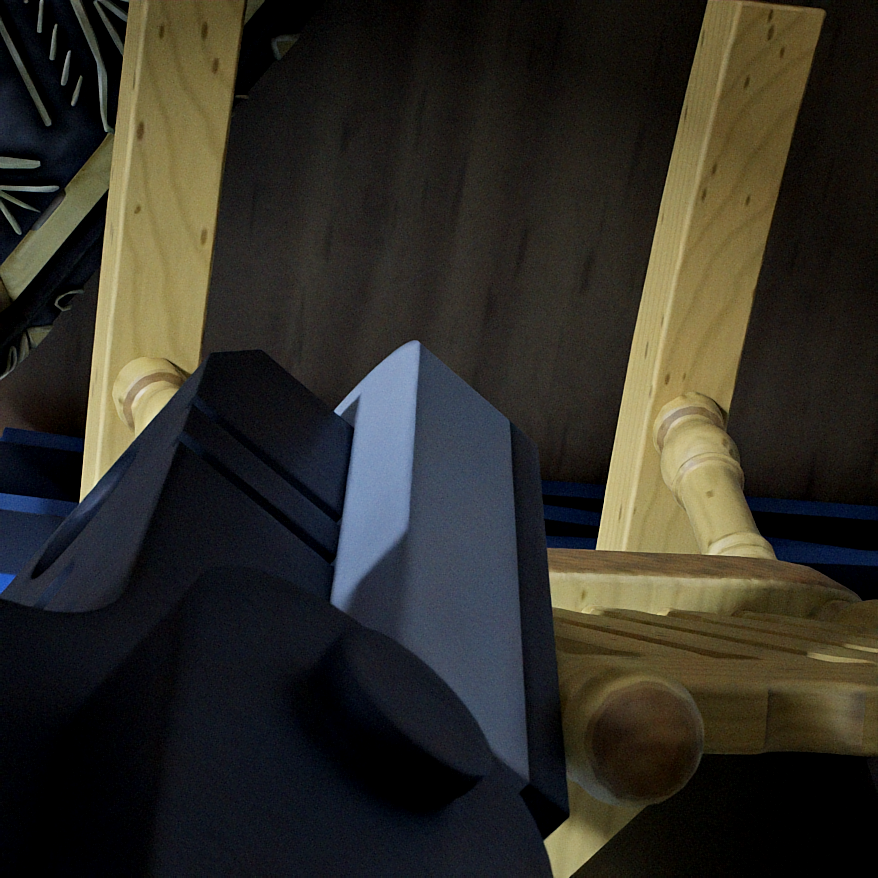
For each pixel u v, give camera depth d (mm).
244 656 54
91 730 54
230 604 56
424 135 366
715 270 156
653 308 159
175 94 141
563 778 67
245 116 365
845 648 103
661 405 160
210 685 51
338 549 80
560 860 133
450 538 76
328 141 367
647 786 69
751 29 148
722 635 108
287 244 376
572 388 389
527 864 57
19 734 55
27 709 56
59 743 56
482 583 75
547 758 67
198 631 53
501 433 91
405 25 357
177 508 72
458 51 359
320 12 356
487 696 67
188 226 146
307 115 365
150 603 66
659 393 159
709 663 85
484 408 92
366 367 387
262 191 371
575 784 131
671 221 156
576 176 370
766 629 115
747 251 156
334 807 51
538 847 58
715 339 159
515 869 56
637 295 381
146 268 146
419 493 77
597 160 369
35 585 84
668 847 102
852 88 363
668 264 157
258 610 57
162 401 144
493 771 60
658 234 158
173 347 149
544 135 366
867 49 360
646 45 359
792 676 81
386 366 96
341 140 367
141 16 139
